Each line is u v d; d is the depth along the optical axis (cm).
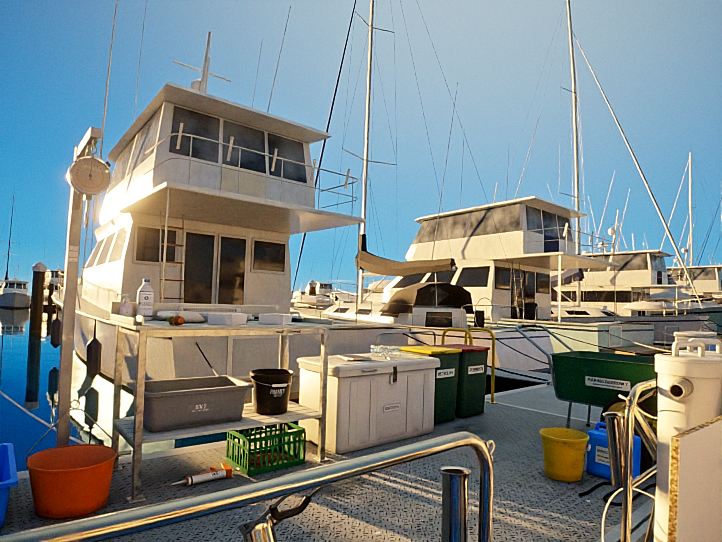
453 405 407.4
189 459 286.9
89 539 43.3
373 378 330.4
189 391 249.0
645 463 273.2
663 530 132.3
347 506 228.8
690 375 129.5
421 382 362.4
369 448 324.1
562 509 228.8
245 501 54.2
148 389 270.2
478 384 430.9
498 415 432.6
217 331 254.5
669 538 74.0
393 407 341.8
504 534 202.6
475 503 235.7
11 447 225.7
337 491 247.1
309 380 338.9
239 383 285.4
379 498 240.3
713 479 83.5
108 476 214.6
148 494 231.5
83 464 230.4
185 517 49.5
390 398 340.5
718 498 85.2
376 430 330.7
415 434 356.4
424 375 364.2
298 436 295.5
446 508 86.9
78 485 200.1
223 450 307.6
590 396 353.1
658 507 135.5
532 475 276.9
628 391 330.9
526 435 365.6
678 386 131.7
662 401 137.0
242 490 54.5
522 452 321.9
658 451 137.9
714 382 129.1
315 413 299.2
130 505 217.6
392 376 339.5
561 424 401.9
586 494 248.2
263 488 56.0
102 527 44.3
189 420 252.7
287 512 65.9
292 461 282.9
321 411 297.6
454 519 85.7
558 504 234.9
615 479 136.8
